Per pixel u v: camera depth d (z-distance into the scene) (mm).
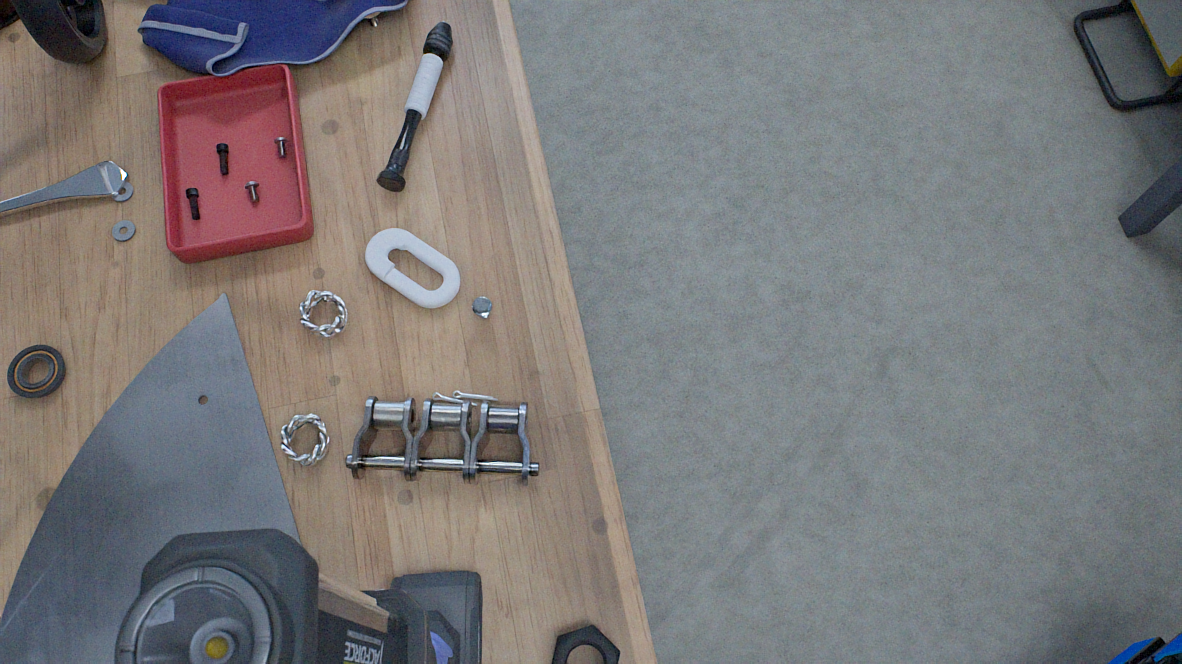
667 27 1796
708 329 1582
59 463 588
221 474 582
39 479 585
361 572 564
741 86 1749
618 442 1516
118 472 583
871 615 1421
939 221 1650
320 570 565
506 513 576
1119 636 1409
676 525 1470
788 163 1692
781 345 1572
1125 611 1421
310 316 620
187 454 587
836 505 1479
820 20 1800
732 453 1509
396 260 635
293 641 227
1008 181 1677
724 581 1440
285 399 602
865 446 1512
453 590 535
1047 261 1623
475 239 640
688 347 1572
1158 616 1419
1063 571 1442
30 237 643
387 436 593
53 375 603
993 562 1448
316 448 577
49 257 637
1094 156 1694
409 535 572
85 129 672
